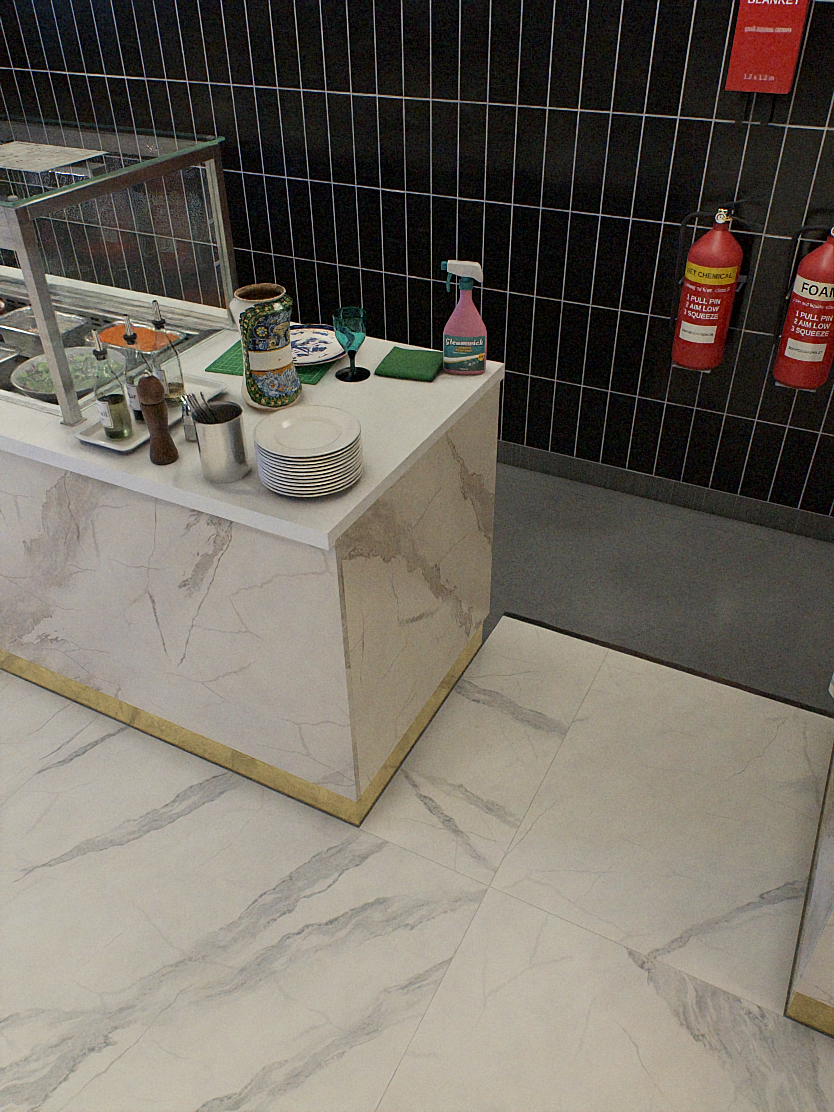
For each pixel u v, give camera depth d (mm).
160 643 2140
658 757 2335
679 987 1838
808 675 2574
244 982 1861
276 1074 1713
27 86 3687
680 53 2522
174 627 2073
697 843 2119
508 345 3282
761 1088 1679
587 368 3182
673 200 2742
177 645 2109
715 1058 1724
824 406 2863
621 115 2681
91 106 3588
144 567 1997
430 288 3307
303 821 2188
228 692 2115
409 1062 1727
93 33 3399
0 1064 1735
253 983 1859
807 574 2960
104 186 1878
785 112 2480
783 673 2582
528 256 3060
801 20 2309
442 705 2499
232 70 3208
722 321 2723
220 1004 1824
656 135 2666
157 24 3252
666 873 2055
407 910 1989
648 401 3140
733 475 3139
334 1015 1802
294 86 3128
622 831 2150
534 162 2879
